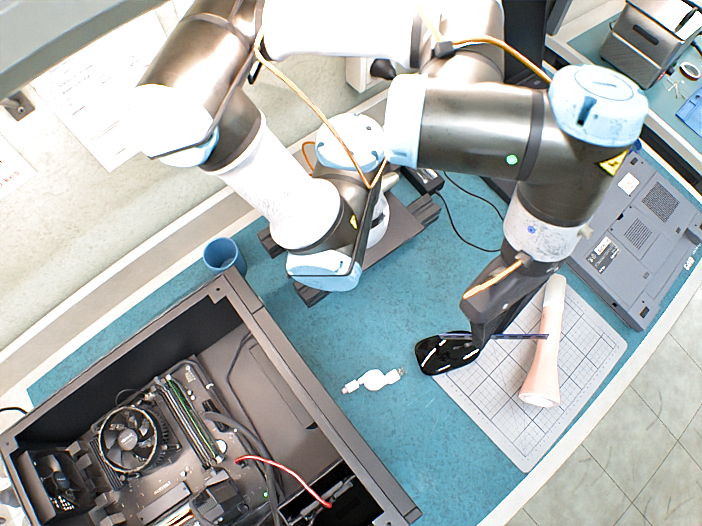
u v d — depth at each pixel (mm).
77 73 358
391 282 687
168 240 639
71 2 120
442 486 566
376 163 491
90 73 369
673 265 693
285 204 385
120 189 519
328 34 303
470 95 234
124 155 481
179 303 476
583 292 684
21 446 442
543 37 786
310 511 419
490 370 629
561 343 646
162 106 253
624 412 1404
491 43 256
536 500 1293
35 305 551
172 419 573
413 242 716
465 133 237
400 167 732
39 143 384
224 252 673
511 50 265
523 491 564
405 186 760
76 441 536
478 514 550
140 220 591
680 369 1463
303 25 302
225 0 297
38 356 605
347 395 617
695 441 1350
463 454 584
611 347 643
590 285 678
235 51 297
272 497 512
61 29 125
